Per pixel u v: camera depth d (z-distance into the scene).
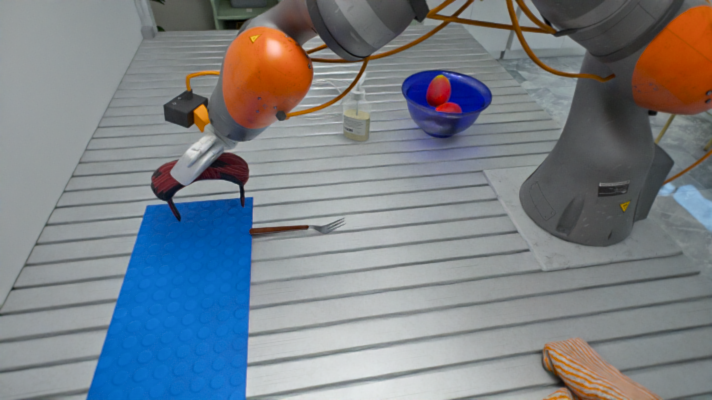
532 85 3.101
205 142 0.681
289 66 0.584
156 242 0.824
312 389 0.638
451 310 0.740
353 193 0.963
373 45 0.561
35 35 0.882
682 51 0.576
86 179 0.961
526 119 1.241
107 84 1.211
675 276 0.829
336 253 0.841
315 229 0.860
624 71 0.625
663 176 0.853
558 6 0.540
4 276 0.724
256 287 0.760
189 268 0.781
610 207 0.811
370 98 1.298
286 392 0.629
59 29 0.979
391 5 0.511
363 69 0.657
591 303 0.764
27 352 0.654
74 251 0.805
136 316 0.703
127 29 1.411
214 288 0.750
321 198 0.947
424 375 0.651
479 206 0.947
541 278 0.802
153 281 0.756
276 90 0.598
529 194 0.916
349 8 0.515
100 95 1.159
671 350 0.701
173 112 0.707
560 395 0.612
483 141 1.145
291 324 0.707
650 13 0.557
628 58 0.601
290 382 0.635
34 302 0.720
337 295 0.757
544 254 0.832
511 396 0.633
